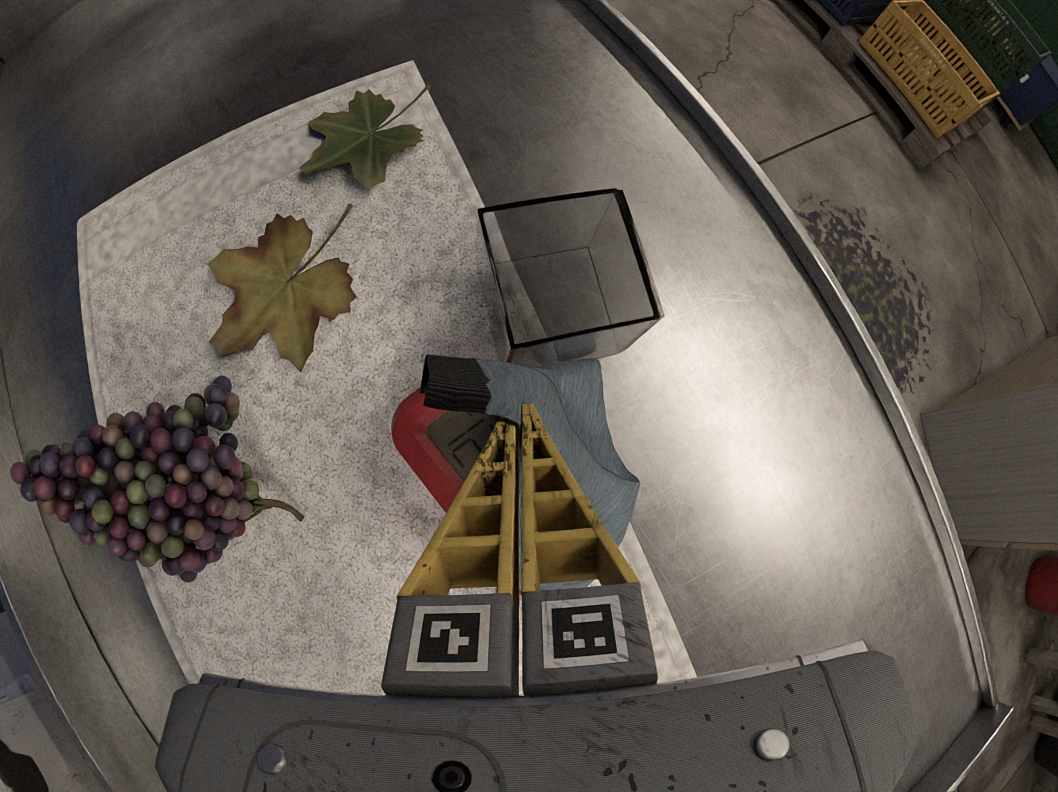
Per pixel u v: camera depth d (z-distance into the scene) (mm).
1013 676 1191
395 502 296
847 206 1412
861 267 1375
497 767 65
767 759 59
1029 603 1225
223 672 265
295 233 310
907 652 309
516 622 107
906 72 1312
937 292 1402
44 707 303
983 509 1080
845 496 326
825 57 1553
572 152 351
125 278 302
